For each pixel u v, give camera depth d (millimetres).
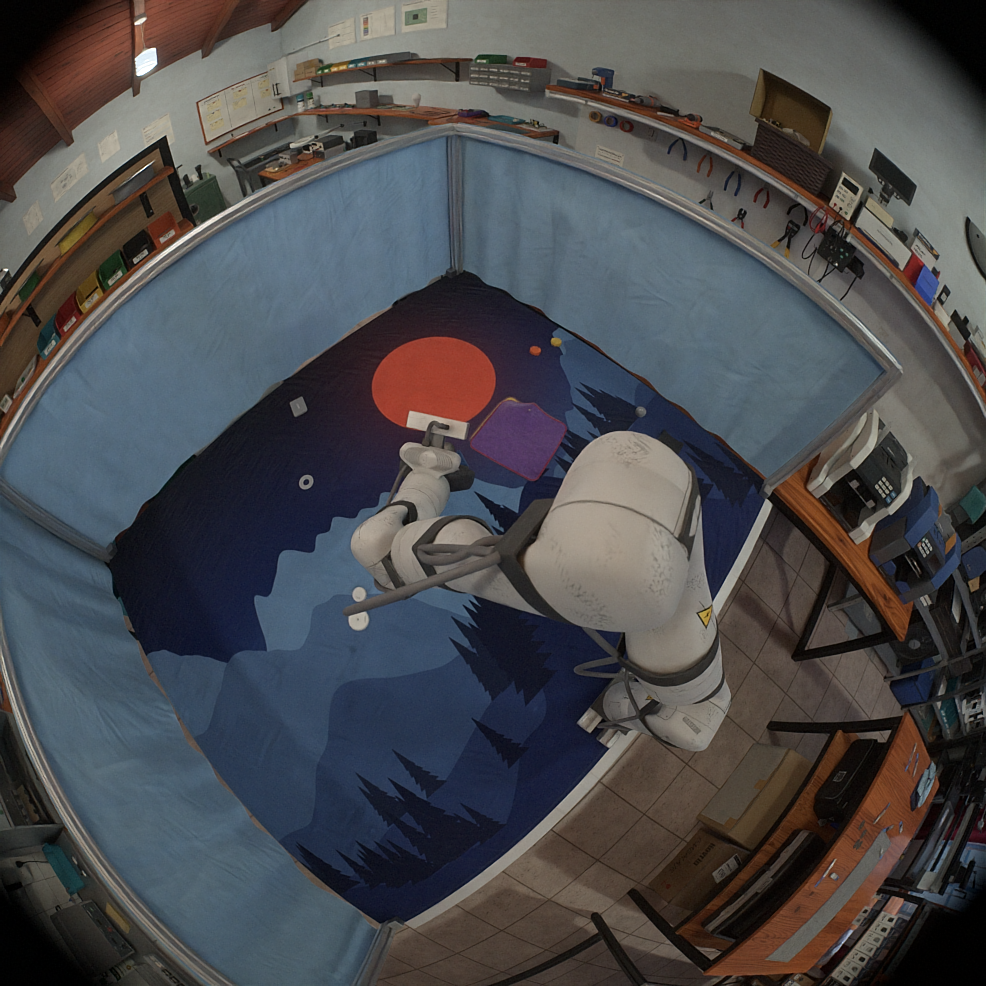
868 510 947
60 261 466
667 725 430
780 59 351
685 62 684
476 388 1080
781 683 1495
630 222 779
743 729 1410
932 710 1095
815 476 1046
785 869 560
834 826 681
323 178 717
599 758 691
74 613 526
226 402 964
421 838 602
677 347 950
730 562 884
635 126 1105
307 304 972
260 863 440
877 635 999
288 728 688
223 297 752
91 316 454
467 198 1051
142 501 883
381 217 938
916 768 448
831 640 1573
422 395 1064
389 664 768
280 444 986
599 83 977
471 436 1010
